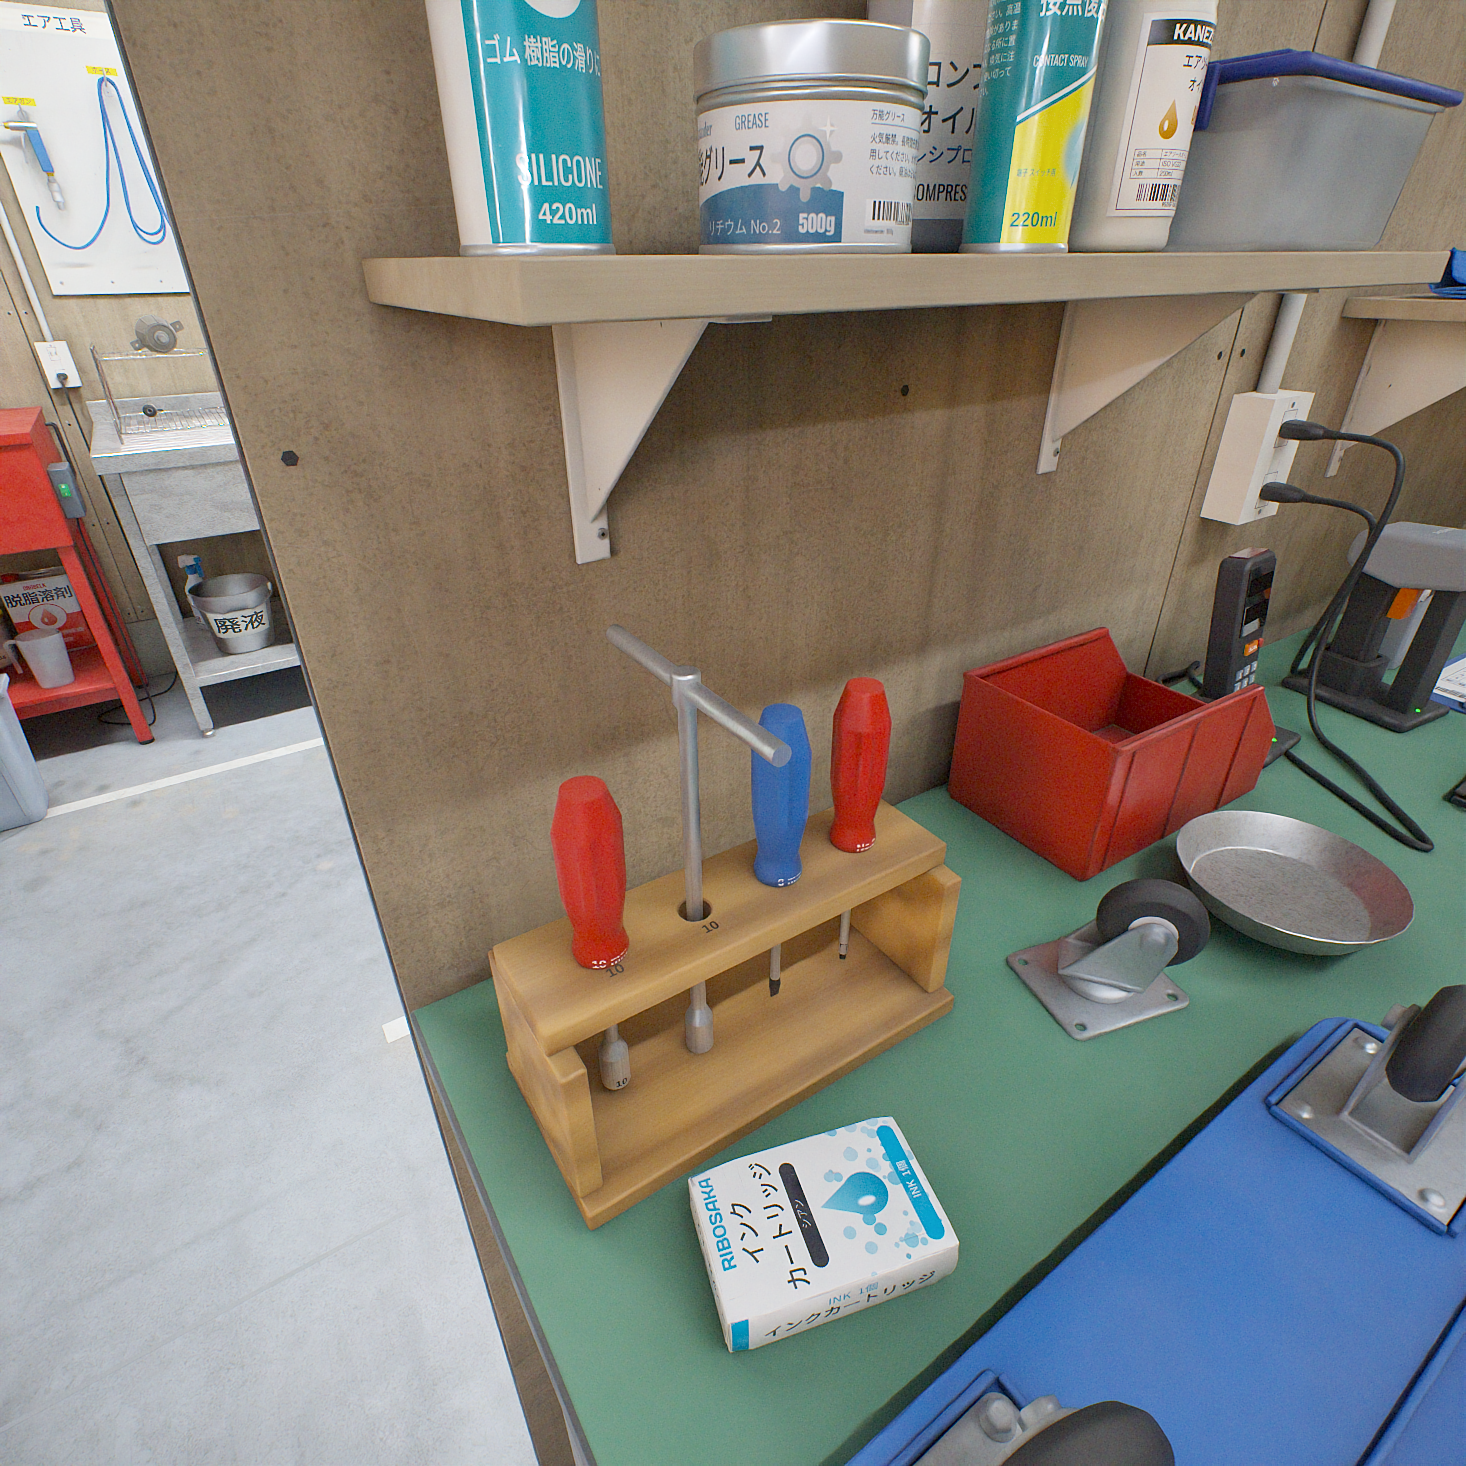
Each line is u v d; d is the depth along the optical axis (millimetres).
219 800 2263
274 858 2042
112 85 2235
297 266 366
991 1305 389
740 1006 528
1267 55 422
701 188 360
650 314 260
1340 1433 325
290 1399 1071
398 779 495
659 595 542
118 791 2304
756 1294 368
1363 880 614
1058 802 648
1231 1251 385
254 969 1722
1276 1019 534
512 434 447
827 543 603
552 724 538
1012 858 679
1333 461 976
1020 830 692
